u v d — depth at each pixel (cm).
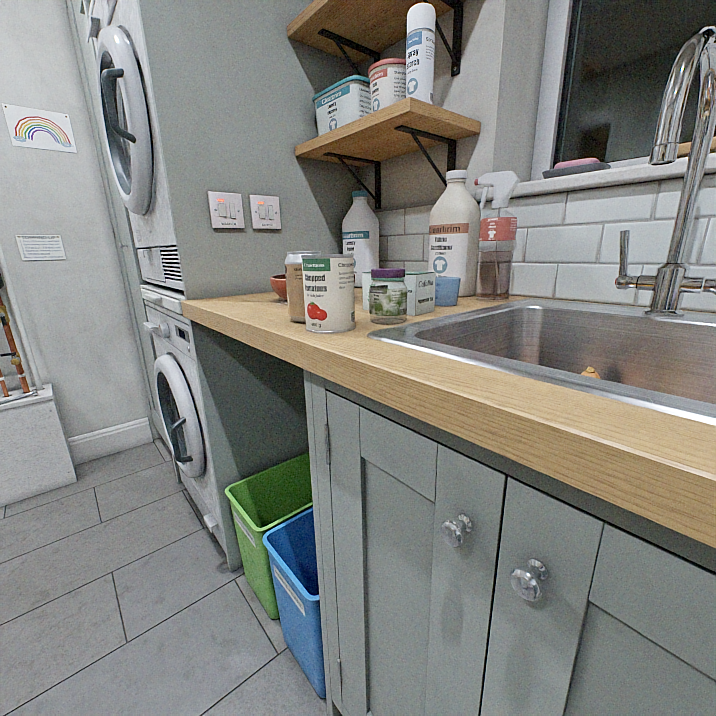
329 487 57.9
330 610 67.5
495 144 84.4
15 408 148.9
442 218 83.9
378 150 98.8
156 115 81.0
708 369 52.9
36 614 106.5
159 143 86.8
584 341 64.9
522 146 91.8
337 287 50.6
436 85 92.2
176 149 84.3
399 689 55.5
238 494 110.2
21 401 149.4
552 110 90.1
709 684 24.2
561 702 32.5
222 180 92.1
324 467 57.8
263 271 104.2
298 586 75.6
